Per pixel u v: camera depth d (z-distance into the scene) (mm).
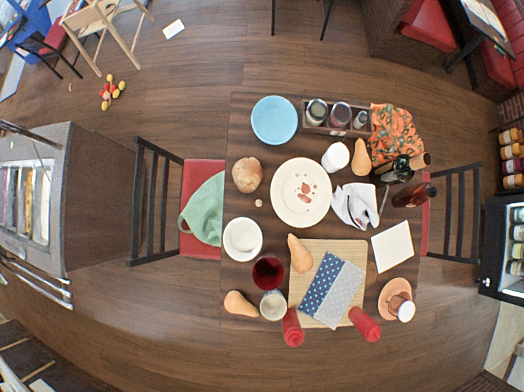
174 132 1595
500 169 1429
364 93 1614
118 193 1159
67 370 1280
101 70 1654
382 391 1420
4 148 723
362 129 815
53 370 1148
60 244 689
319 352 1466
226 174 811
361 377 1439
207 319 1491
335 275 776
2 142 727
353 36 1658
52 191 699
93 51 1677
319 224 796
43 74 1682
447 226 937
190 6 1693
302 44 1648
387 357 1450
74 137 764
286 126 811
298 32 1658
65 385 1073
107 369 1437
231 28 1664
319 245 787
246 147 818
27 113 1646
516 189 1197
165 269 1519
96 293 1498
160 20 1685
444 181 1559
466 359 1409
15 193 738
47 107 1640
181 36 1664
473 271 1492
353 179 808
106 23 1098
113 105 1621
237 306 713
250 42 1651
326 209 779
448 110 1609
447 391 1381
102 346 1458
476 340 1425
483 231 1520
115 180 1124
